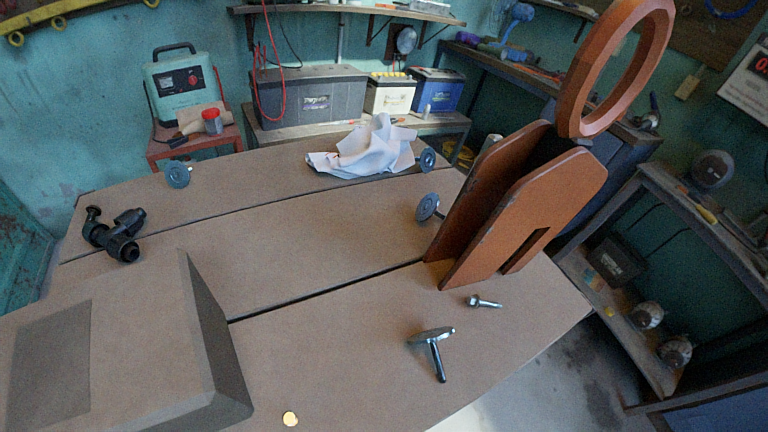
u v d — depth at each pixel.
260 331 0.201
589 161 0.121
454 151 1.431
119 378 0.092
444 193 0.319
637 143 0.638
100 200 0.296
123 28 0.788
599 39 0.075
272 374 0.182
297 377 0.181
